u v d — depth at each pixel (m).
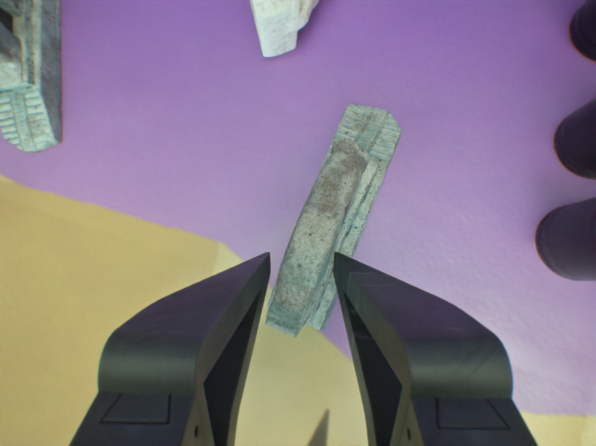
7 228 0.206
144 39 0.212
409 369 0.068
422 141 0.184
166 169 0.199
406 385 0.070
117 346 0.071
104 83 0.211
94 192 0.203
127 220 0.198
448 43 0.189
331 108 0.192
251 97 0.199
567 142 0.165
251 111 0.198
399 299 0.092
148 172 0.200
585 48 0.176
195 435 0.071
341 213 0.114
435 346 0.070
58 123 0.209
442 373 0.067
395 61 0.191
